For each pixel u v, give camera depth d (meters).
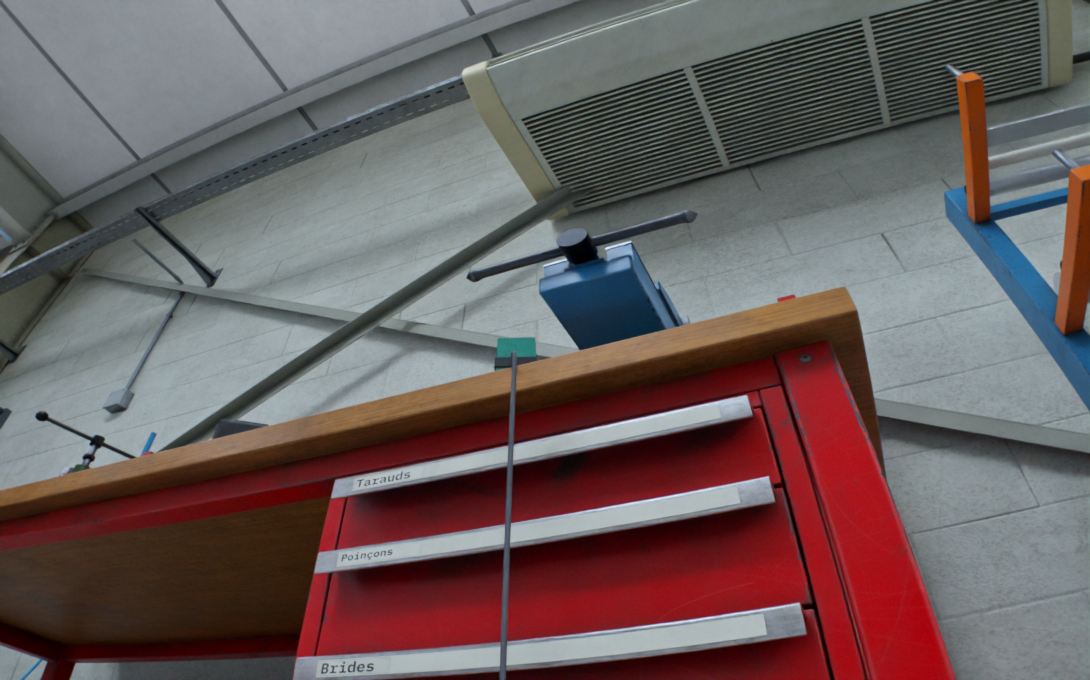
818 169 2.207
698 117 2.196
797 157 2.298
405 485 0.654
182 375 2.812
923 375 1.518
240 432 0.860
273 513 0.897
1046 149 1.317
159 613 1.271
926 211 1.885
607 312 0.775
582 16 3.653
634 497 0.585
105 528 0.870
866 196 2.028
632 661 0.481
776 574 0.489
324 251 3.114
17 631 1.453
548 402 0.698
